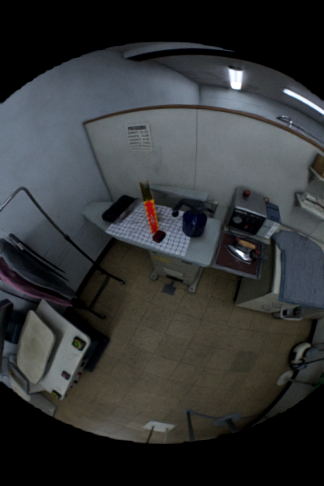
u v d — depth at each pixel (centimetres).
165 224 103.8
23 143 42.2
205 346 119.5
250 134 54.7
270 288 78.8
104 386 84.7
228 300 148.7
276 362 82.8
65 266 132.0
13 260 46.4
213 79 128.2
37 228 89.0
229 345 115.8
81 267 157.5
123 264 186.4
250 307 123.3
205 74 101.2
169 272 142.2
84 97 53.5
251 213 77.4
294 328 106.0
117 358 114.1
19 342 45.5
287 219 92.7
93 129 84.1
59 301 73.1
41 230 93.6
